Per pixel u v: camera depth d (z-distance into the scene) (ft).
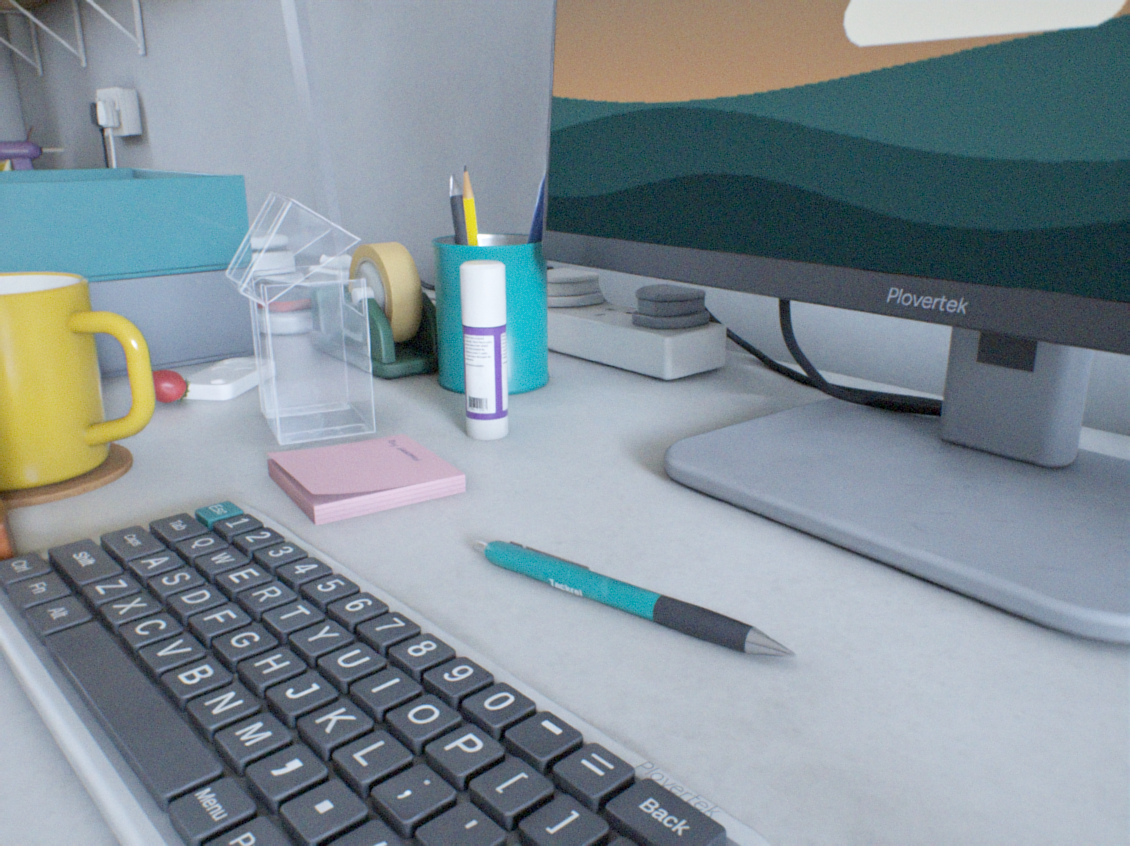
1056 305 1.144
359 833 0.687
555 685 0.966
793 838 0.755
